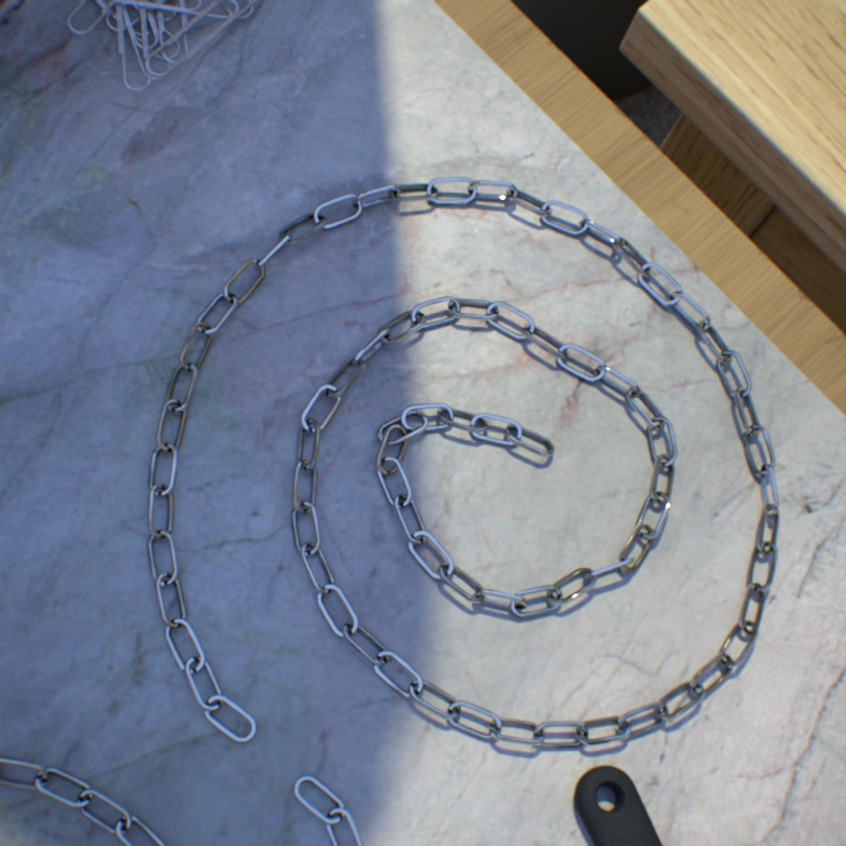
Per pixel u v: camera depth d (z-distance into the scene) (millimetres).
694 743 388
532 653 389
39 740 361
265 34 437
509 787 376
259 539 387
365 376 407
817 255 521
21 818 355
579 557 399
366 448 400
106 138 417
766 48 464
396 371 409
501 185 424
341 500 394
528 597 393
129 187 414
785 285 439
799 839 384
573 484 406
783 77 461
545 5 1153
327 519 391
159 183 415
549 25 1177
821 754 392
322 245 417
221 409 397
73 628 371
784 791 387
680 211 441
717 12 465
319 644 380
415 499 397
